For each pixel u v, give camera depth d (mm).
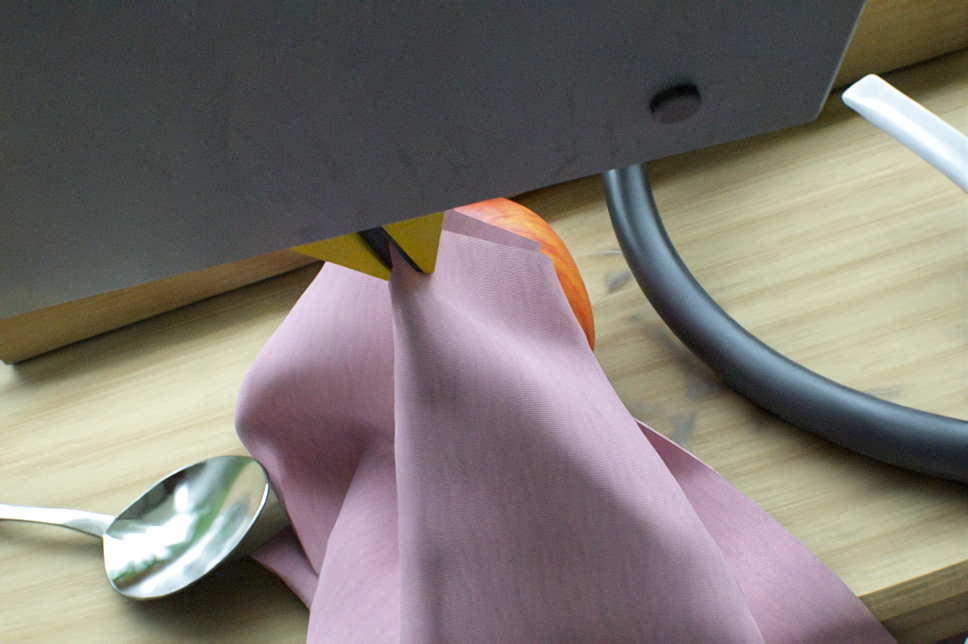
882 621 172
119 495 255
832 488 191
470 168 102
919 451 178
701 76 91
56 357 317
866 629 171
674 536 158
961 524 176
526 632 161
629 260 237
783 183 269
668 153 108
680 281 224
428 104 86
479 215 204
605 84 89
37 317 305
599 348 242
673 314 221
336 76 79
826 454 198
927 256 231
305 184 98
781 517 190
